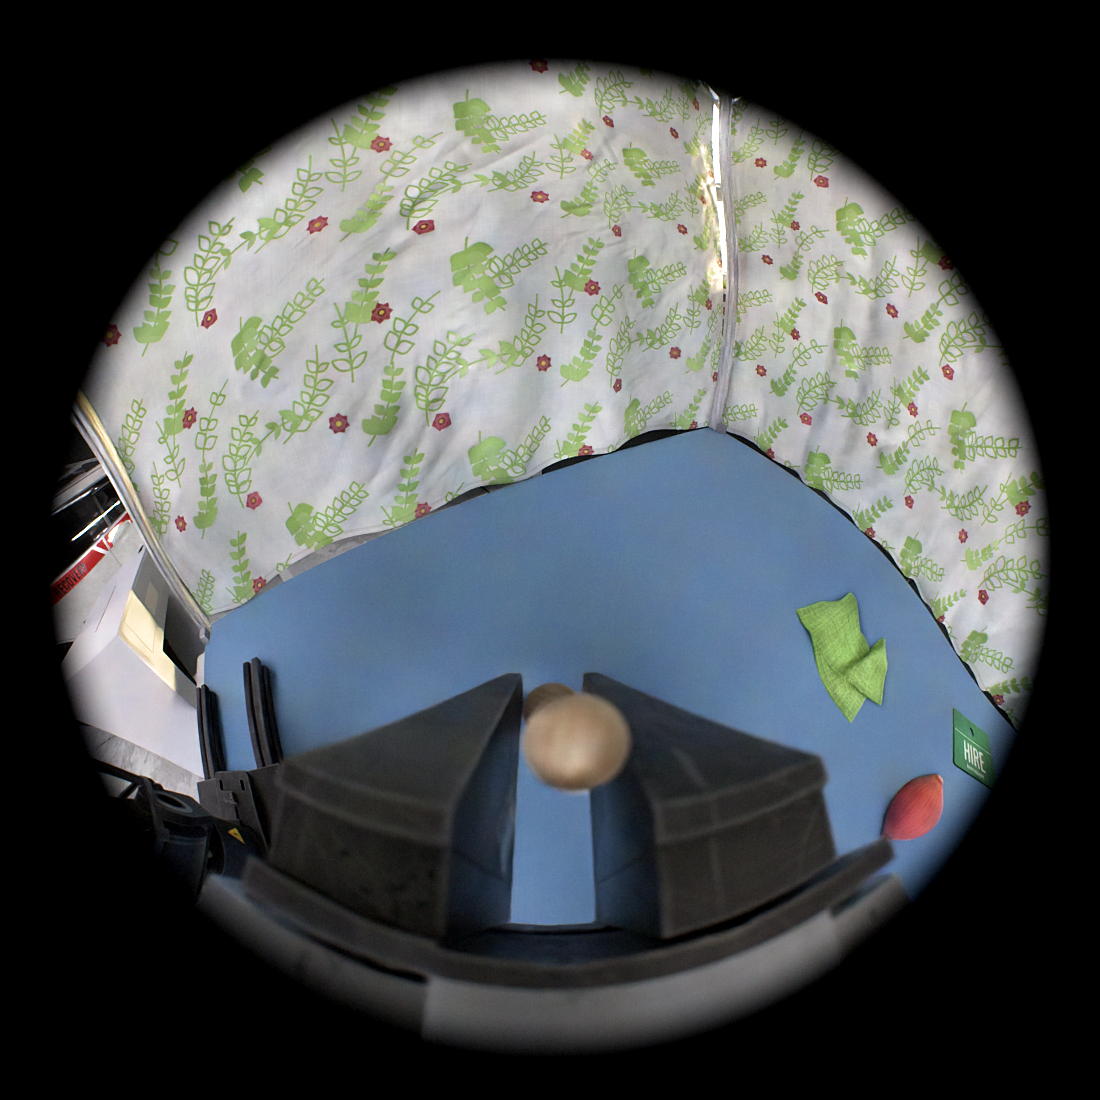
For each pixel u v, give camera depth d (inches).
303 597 15.00
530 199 9.81
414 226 8.64
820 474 20.93
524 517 18.90
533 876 7.18
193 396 6.97
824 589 14.77
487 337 14.66
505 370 16.25
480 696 3.22
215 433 9.42
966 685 6.60
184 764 19.96
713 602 14.65
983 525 6.02
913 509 13.18
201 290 3.72
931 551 12.06
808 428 20.54
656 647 13.23
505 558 16.77
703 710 11.18
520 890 6.74
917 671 9.51
